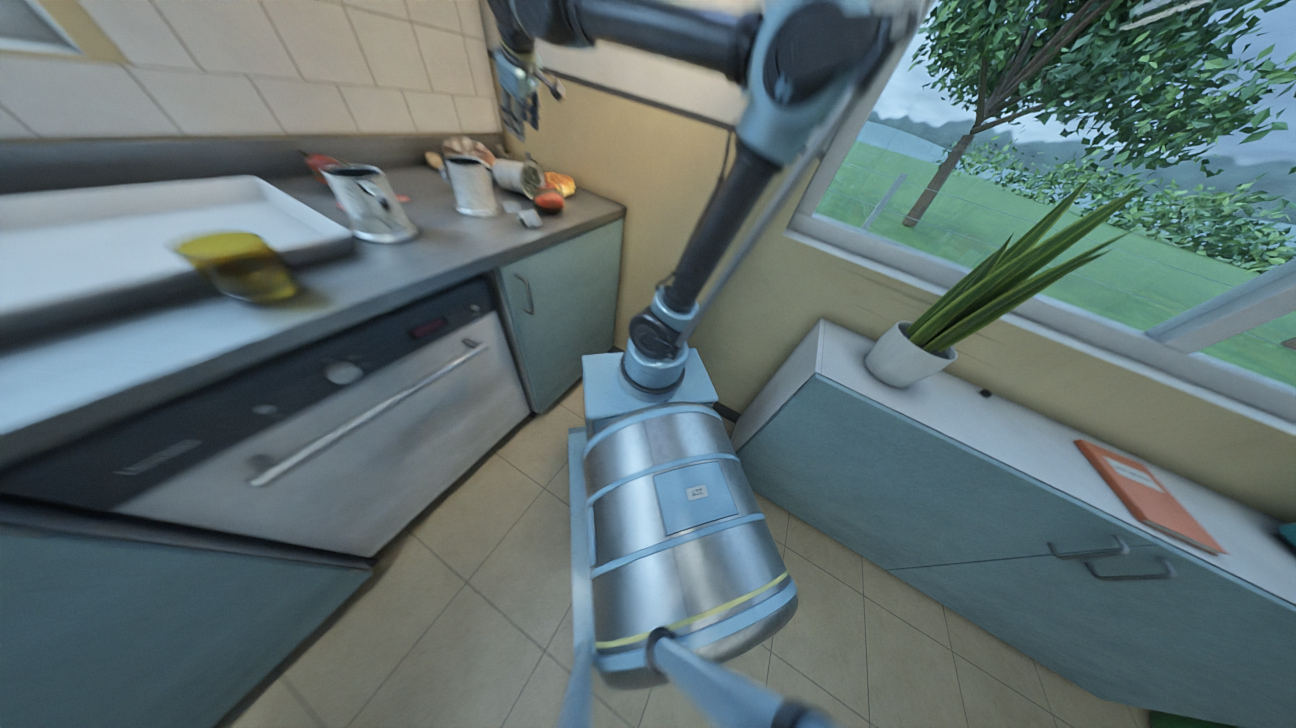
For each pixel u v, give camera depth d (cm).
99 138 48.6
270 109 61.8
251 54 56.9
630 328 64.7
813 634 93.2
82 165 47.7
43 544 30.1
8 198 39.9
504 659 76.3
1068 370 69.7
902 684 88.8
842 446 78.9
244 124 59.9
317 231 54.1
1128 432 71.3
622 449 60.8
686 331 51.2
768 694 16.1
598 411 70.4
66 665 35.4
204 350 34.0
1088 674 86.8
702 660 24.9
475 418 88.9
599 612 49.2
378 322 52.1
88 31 44.3
